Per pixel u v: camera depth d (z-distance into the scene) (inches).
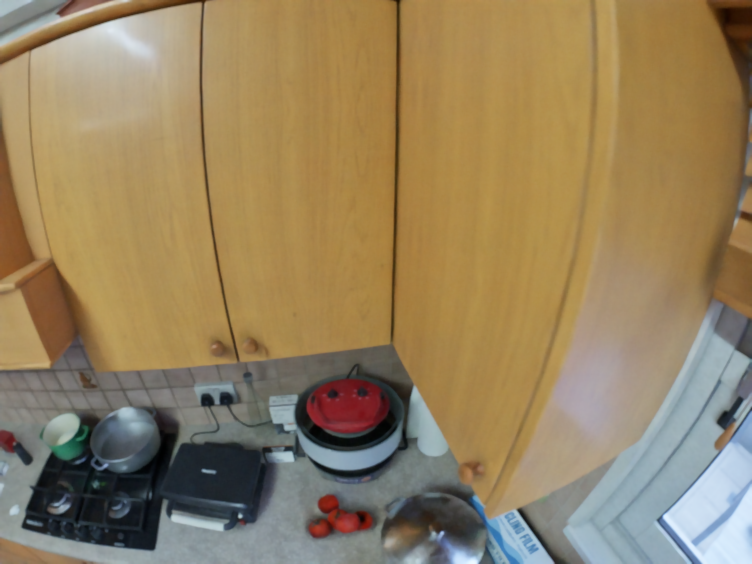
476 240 14.47
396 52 20.00
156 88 16.73
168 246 21.47
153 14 14.22
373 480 37.91
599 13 5.65
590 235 8.18
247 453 35.72
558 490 25.64
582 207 8.41
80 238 18.93
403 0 17.68
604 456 15.88
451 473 38.59
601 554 19.36
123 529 25.54
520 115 10.14
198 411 43.60
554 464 13.40
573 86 7.51
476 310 15.12
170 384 40.57
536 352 11.05
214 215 21.62
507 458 13.12
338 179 23.00
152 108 17.23
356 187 23.58
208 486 30.47
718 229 10.29
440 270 18.57
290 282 25.26
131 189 19.00
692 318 12.48
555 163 9.06
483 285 14.31
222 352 24.93
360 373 47.95
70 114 15.12
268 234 23.29
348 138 21.93
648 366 12.45
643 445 17.56
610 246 8.19
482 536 25.78
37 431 34.77
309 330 27.42
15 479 25.02
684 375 14.64
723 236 10.74
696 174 8.32
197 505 28.63
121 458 33.27
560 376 9.99
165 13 14.49
